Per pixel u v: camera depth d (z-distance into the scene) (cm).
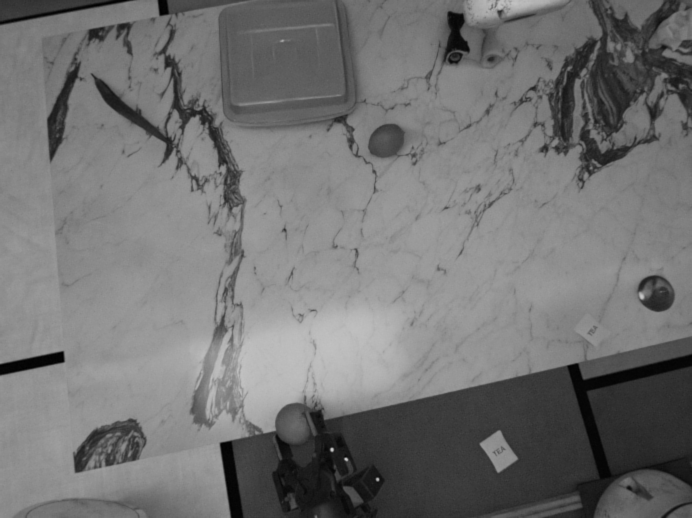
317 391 82.4
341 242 88.3
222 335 84.3
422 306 85.9
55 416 81.0
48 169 90.8
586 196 90.9
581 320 85.3
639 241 89.1
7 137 92.2
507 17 41.6
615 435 81.5
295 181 90.8
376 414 81.8
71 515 56.7
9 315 84.6
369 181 91.0
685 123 94.7
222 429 80.8
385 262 87.6
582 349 84.6
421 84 95.7
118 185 90.2
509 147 93.0
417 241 88.5
